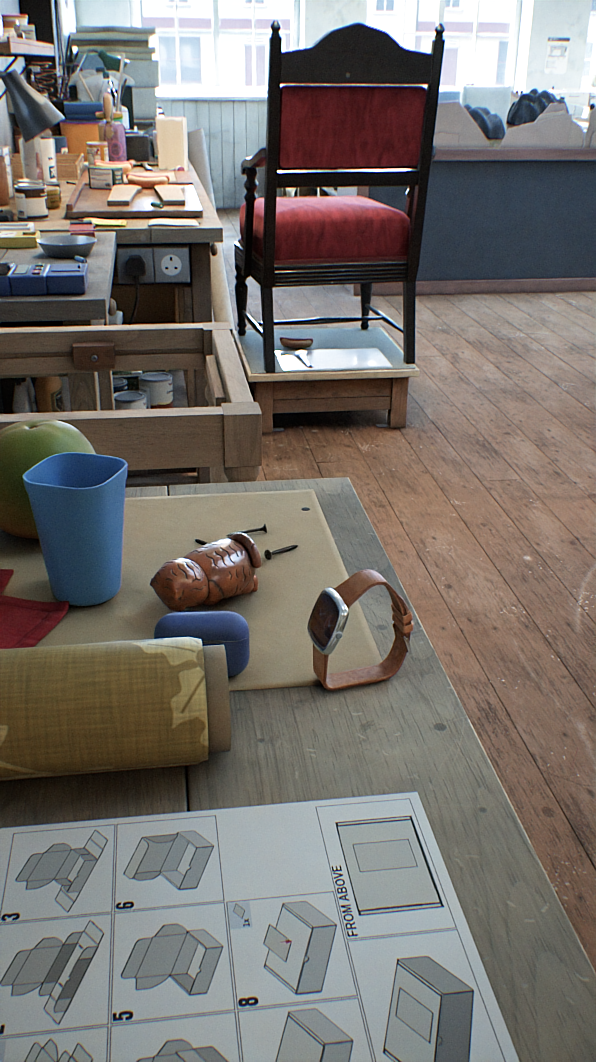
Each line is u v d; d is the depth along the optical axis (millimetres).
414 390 4105
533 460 3391
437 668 657
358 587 608
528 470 3306
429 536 2838
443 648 2294
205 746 535
